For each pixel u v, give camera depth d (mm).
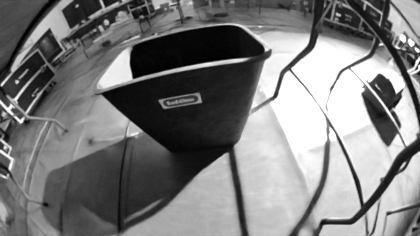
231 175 438
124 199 417
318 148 426
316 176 364
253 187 399
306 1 2255
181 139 414
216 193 407
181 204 396
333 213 257
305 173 384
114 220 358
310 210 297
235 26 326
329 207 277
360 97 521
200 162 486
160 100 256
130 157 535
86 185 458
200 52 404
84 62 1946
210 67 193
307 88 362
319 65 759
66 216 337
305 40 1058
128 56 360
